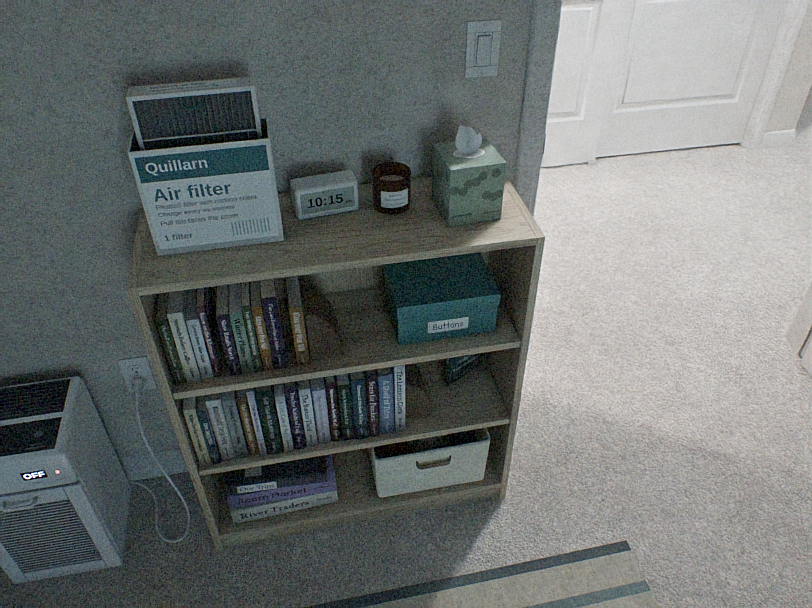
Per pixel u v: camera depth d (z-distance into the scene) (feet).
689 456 6.499
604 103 10.300
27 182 4.343
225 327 4.353
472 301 4.727
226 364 4.707
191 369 4.507
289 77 4.286
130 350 5.376
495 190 4.318
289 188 4.779
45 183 4.374
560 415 6.898
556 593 5.436
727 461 6.452
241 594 5.441
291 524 5.690
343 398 4.964
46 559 5.319
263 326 4.415
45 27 3.803
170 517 5.980
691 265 8.862
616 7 9.381
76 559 5.397
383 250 4.195
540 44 4.447
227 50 4.101
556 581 5.515
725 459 6.470
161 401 5.790
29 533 5.080
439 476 5.803
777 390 7.158
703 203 10.047
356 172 4.813
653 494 6.172
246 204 4.055
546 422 6.827
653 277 8.663
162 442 6.106
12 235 4.549
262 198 4.053
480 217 4.418
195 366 4.498
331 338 4.663
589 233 9.427
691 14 9.831
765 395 7.103
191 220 4.043
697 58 10.307
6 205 4.408
